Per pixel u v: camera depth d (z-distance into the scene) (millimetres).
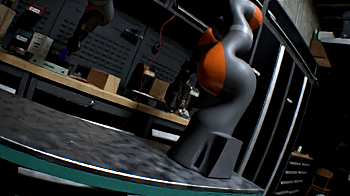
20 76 761
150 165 581
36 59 840
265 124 1905
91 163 427
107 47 1476
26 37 1022
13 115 456
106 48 1467
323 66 3278
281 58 1836
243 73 731
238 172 1792
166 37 1734
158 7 1492
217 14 1749
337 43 2154
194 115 779
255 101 1729
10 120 416
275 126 2040
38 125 489
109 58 1501
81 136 578
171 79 1831
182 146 736
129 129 1119
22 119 466
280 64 1834
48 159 368
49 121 568
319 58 3376
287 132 2271
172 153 748
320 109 3723
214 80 740
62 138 490
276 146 2162
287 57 1960
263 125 1886
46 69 847
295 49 1994
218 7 1745
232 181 698
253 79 750
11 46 803
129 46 1570
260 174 2080
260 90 1746
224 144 666
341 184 3198
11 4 842
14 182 787
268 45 1716
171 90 1735
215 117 729
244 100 742
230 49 782
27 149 346
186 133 763
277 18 1753
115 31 1485
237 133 1663
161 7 1473
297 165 2817
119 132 839
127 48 1559
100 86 1100
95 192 1059
